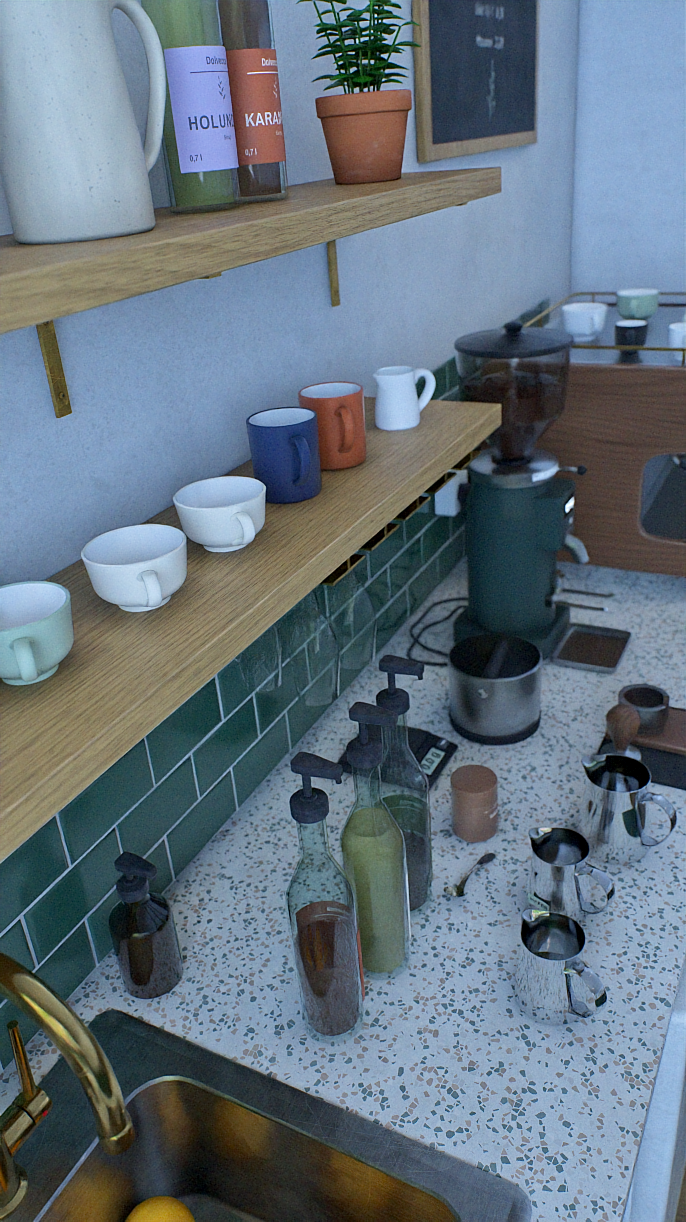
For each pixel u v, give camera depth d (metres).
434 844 1.246
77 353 0.937
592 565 1.847
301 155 1.245
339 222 0.880
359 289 1.445
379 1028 0.998
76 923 1.053
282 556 0.944
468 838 1.238
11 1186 0.850
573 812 1.281
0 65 0.666
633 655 1.633
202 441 1.144
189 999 1.051
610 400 1.688
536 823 1.267
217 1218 1.001
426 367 1.721
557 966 0.950
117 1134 0.674
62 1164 0.889
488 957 1.071
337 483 1.126
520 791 1.329
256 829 1.300
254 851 1.261
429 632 1.763
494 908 1.137
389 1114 0.911
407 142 1.516
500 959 1.067
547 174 2.183
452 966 1.064
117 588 0.825
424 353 1.704
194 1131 0.988
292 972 1.074
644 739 1.387
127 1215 0.960
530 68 1.912
